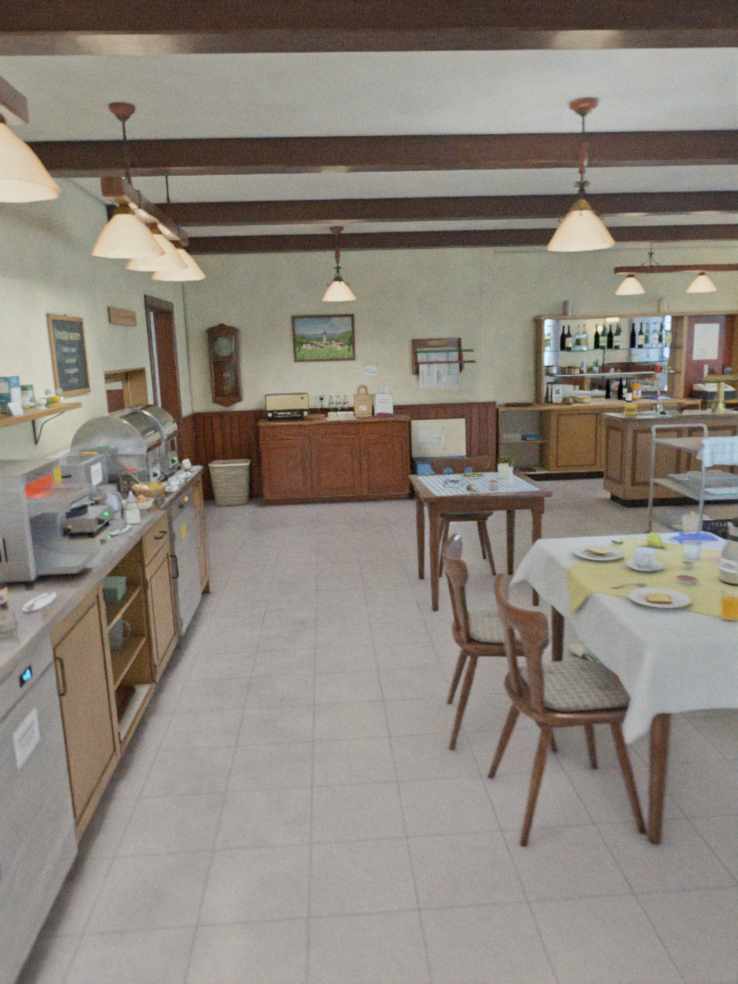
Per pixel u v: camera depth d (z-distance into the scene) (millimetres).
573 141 3734
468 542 6173
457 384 8025
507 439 8667
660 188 5218
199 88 2937
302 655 4011
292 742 3128
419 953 2023
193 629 4438
